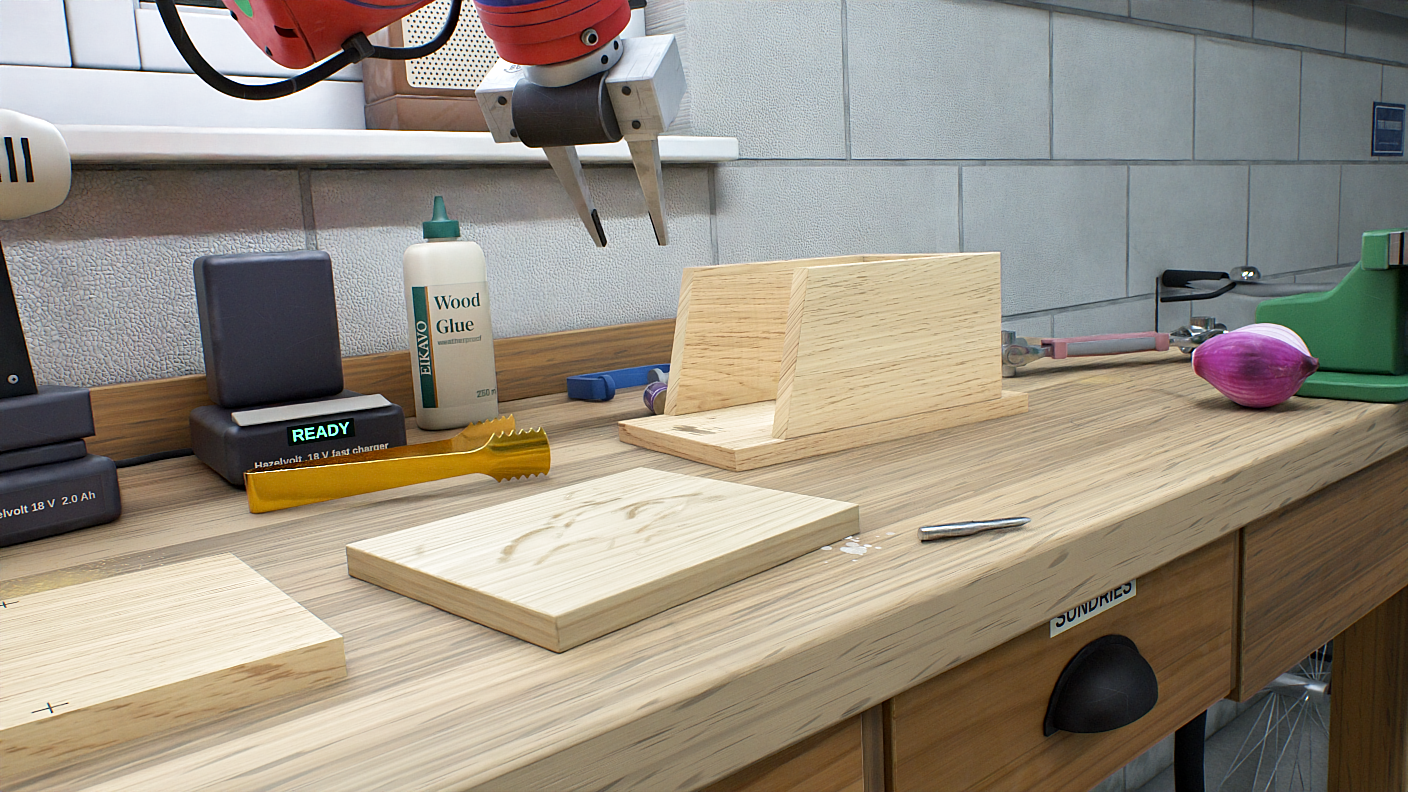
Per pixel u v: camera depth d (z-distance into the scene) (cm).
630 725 34.8
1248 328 82.0
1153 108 179.9
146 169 82.6
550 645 40.1
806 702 40.2
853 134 133.3
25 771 32.8
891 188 138.7
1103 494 58.2
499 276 103.0
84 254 80.4
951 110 145.3
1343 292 84.3
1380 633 100.0
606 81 70.8
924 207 143.3
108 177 81.0
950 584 45.6
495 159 97.7
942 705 51.8
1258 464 64.5
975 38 147.4
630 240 112.6
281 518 62.3
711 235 119.7
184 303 85.1
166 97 89.4
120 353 82.5
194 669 36.3
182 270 84.8
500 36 68.5
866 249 136.5
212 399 79.0
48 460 61.0
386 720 35.0
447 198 98.9
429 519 60.3
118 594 44.8
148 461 81.3
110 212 81.2
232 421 71.4
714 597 45.1
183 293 85.0
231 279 75.9
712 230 119.8
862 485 62.9
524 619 41.0
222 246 86.6
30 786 31.9
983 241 152.3
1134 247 179.5
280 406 77.2
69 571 53.8
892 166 138.5
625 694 36.1
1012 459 67.6
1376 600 90.5
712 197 119.4
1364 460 75.9
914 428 76.4
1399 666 99.1
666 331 114.4
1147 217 181.5
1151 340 103.6
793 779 45.4
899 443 74.2
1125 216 176.8
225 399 76.6
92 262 80.7
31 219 78.0
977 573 46.8
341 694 37.3
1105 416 80.0
